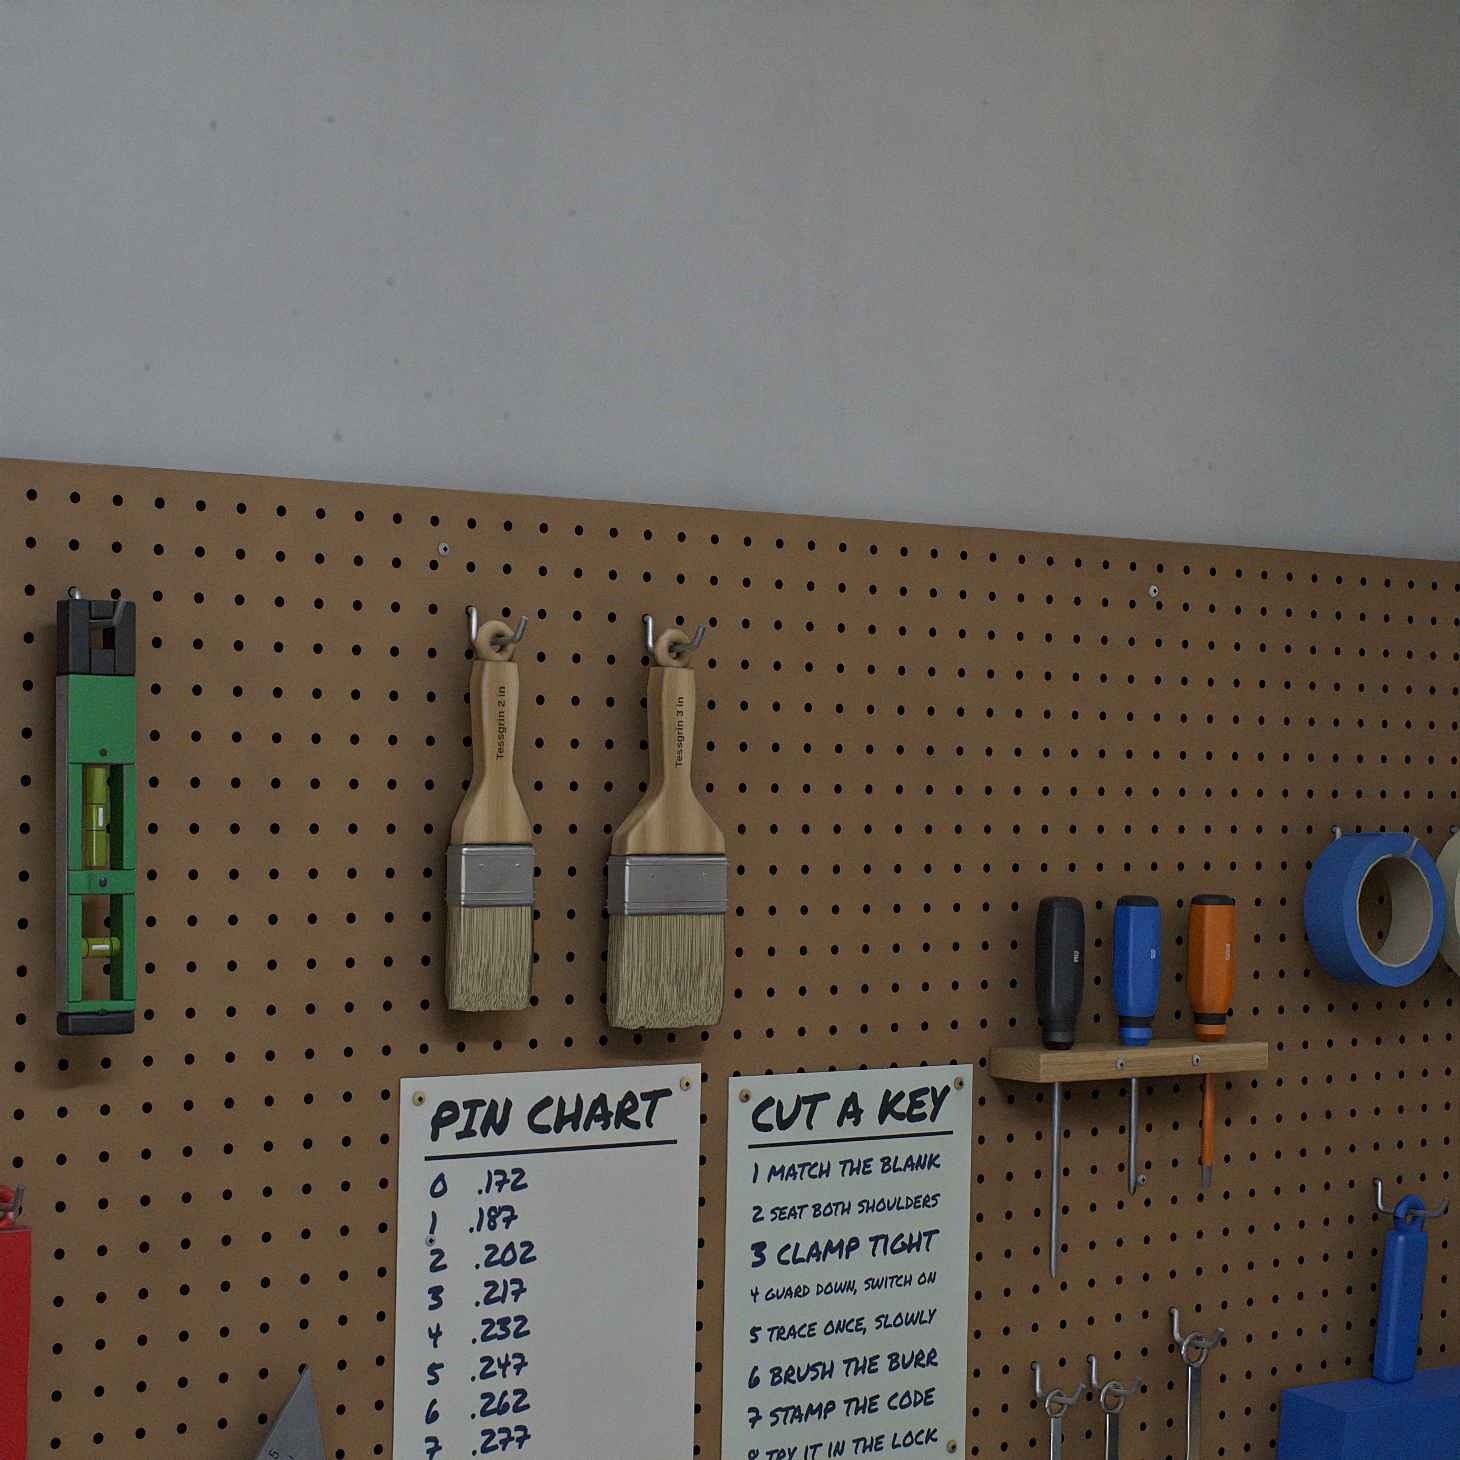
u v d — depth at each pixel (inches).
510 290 80.85
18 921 72.41
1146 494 93.53
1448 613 99.77
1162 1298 92.99
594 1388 81.52
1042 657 90.09
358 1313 77.58
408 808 78.26
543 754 80.50
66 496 72.99
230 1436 75.62
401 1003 78.19
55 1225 73.00
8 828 72.25
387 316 78.80
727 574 83.74
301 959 76.59
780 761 84.80
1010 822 89.46
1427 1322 99.52
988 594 88.92
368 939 77.64
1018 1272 89.78
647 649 82.30
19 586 72.35
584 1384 81.34
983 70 89.79
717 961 81.92
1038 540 89.96
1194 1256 93.71
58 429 73.81
